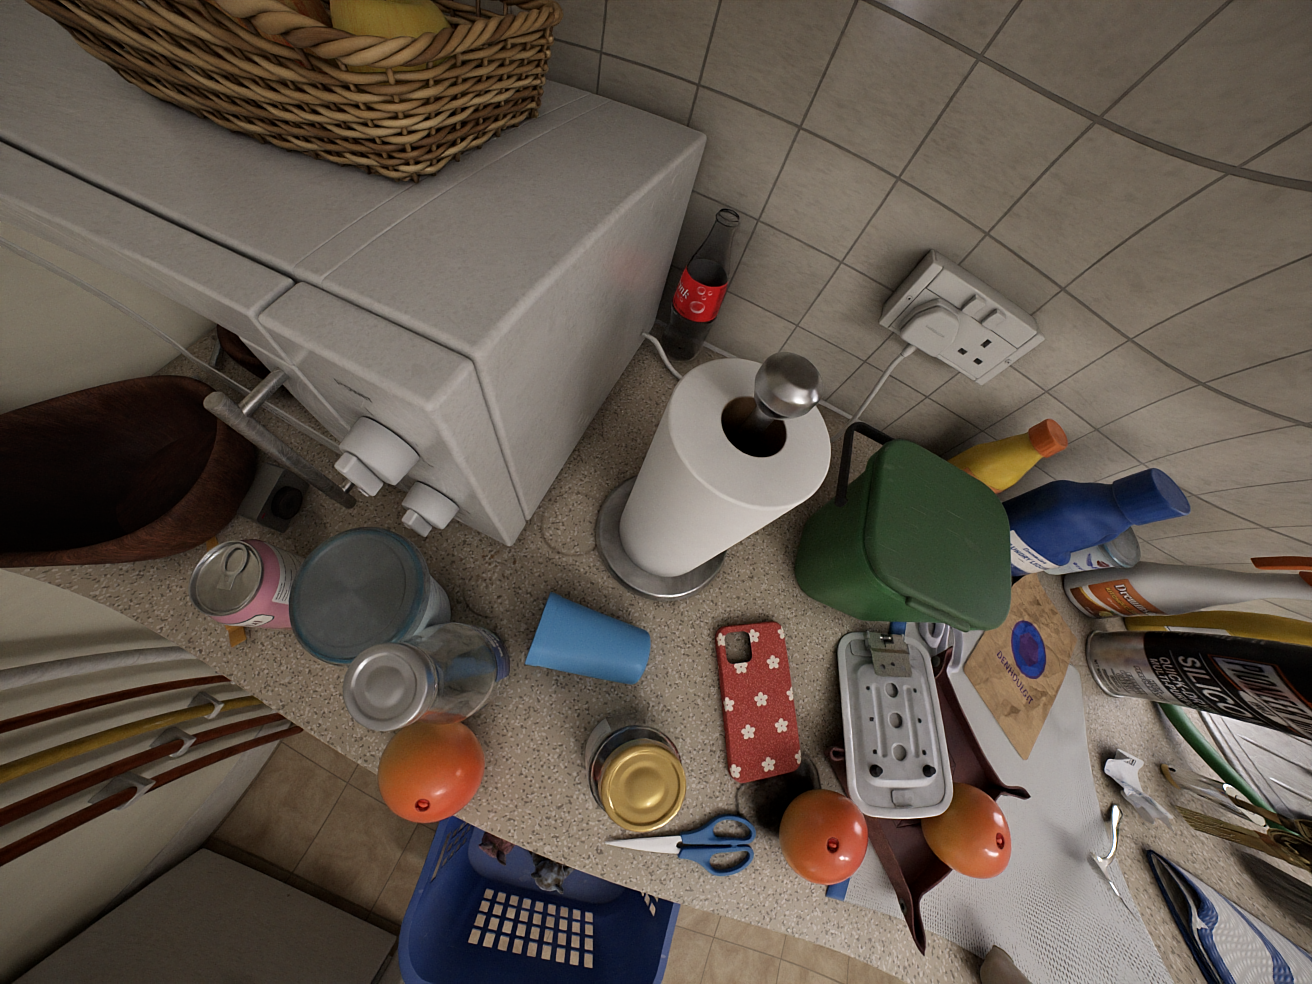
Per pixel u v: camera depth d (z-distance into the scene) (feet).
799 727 1.197
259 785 2.641
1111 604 1.511
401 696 0.539
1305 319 0.821
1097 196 0.776
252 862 2.449
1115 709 1.461
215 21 0.461
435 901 2.231
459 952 2.065
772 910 0.930
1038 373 1.233
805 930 0.917
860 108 0.873
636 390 1.645
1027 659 1.470
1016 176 0.827
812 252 1.282
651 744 0.812
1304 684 1.087
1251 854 1.307
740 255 1.403
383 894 2.527
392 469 0.654
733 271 1.470
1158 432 1.149
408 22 0.569
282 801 2.633
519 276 0.611
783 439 0.727
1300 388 0.921
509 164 0.756
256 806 2.580
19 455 0.872
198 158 0.599
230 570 0.740
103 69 0.648
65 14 0.557
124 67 0.602
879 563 0.933
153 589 0.940
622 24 0.894
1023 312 1.083
